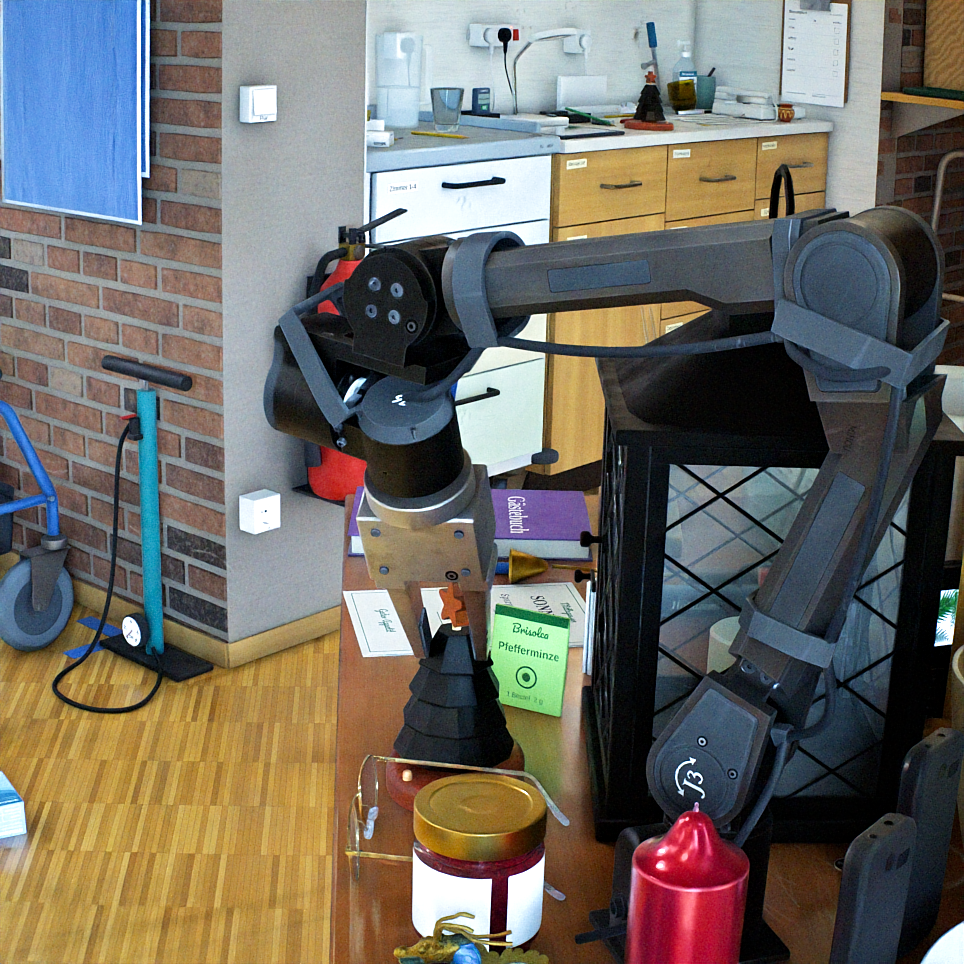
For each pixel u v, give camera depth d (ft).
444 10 13.965
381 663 4.614
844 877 2.772
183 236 10.233
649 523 3.495
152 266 10.485
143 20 9.741
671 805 3.115
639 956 2.802
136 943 7.693
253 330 10.339
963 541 4.221
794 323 2.757
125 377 10.897
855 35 15.398
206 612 10.821
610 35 15.643
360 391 3.423
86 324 11.078
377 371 3.310
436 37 13.968
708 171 14.461
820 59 15.673
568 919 3.382
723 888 2.726
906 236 2.760
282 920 7.943
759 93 15.382
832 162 15.883
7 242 11.542
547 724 4.266
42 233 11.224
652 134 13.689
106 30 9.896
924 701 3.591
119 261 10.721
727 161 14.646
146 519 10.574
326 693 10.458
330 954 3.255
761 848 3.167
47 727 9.869
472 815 3.084
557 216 13.113
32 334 11.544
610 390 3.716
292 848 8.613
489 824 3.053
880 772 3.647
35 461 10.615
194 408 10.470
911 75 15.753
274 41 9.941
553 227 13.184
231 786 9.247
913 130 15.481
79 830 8.703
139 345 10.724
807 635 2.948
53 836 8.628
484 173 12.116
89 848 8.527
